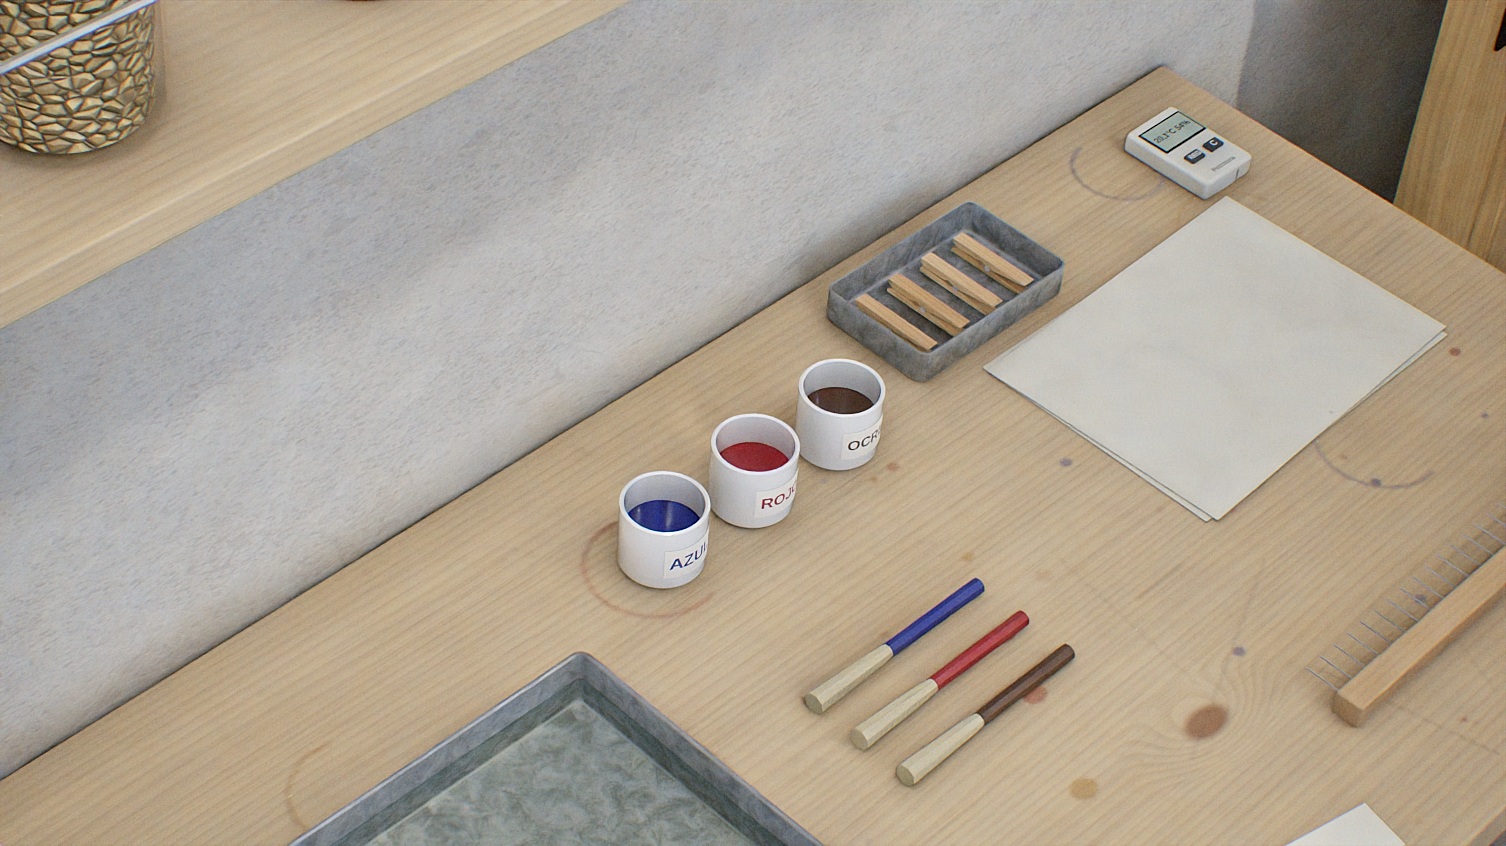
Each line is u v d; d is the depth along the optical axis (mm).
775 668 1897
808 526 1993
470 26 1438
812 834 1799
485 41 1430
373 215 1765
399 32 1430
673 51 1904
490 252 1874
